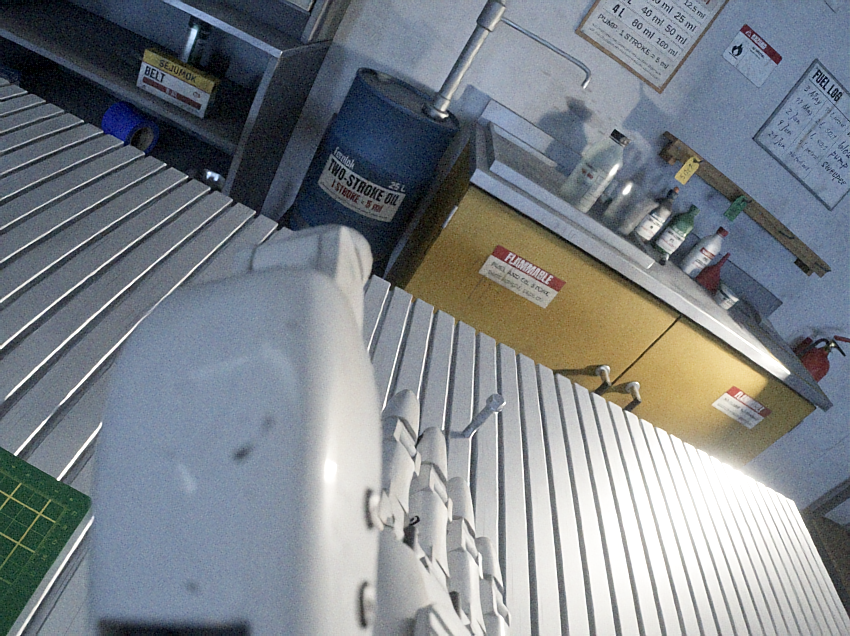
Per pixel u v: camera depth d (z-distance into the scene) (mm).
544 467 615
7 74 1135
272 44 998
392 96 1109
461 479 180
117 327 446
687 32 1242
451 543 139
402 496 111
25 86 1277
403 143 1089
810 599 688
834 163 1370
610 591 515
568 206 1090
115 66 1137
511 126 1426
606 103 1392
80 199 543
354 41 1370
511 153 1283
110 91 1487
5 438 316
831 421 1974
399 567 77
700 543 657
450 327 752
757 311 1570
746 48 1243
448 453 550
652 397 1354
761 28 1206
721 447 1441
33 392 354
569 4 1254
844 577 1943
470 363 707
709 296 1347
